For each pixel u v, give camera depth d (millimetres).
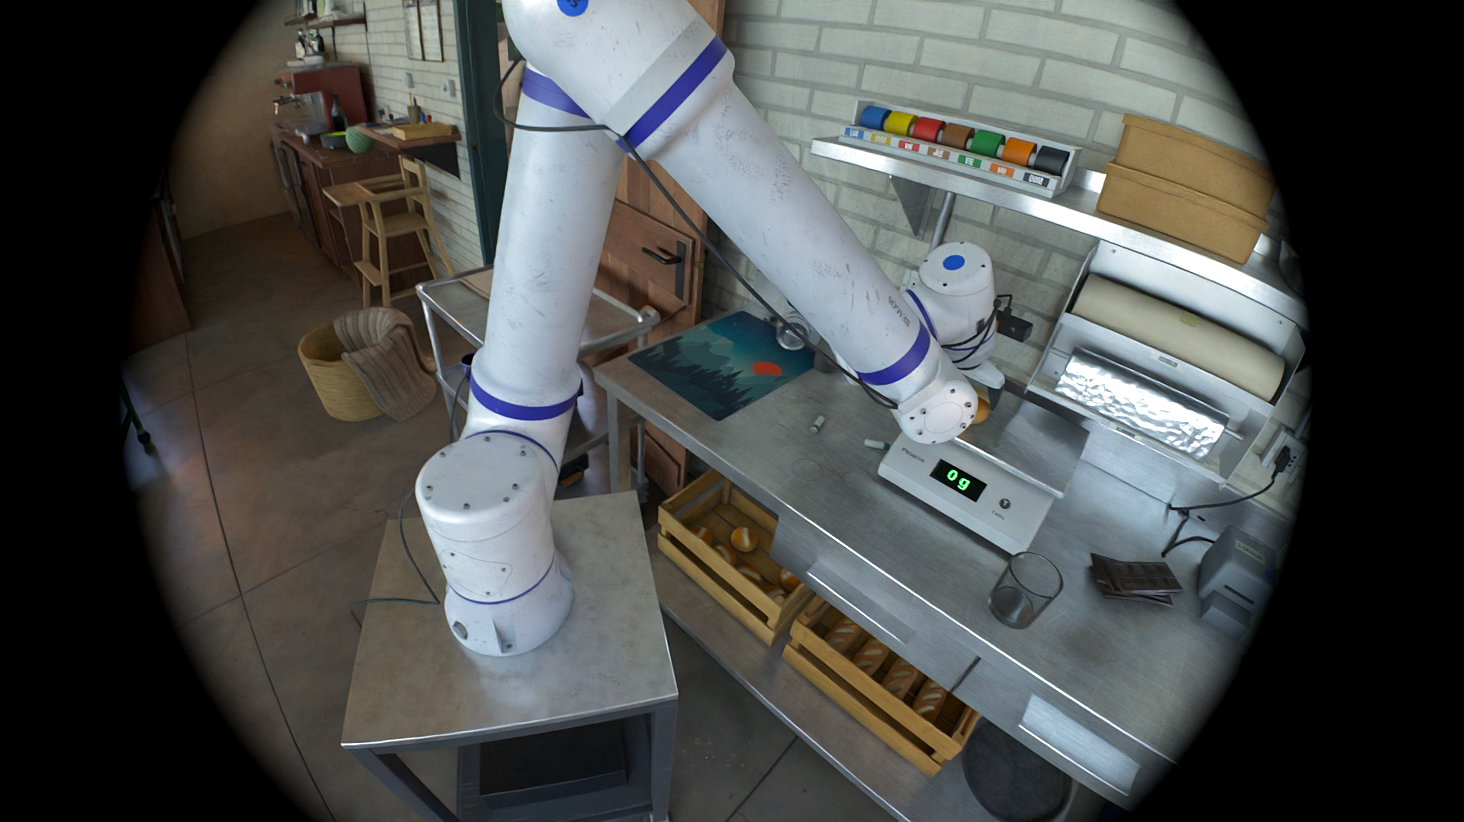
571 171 556
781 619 1460
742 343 1341
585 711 677
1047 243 984
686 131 424
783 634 1430
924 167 852
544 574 723
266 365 2552
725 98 427
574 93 414
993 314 714
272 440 2109
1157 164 652
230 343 2689
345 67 2971
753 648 1389
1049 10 820
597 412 1695
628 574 866
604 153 562
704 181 459
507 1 367
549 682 705
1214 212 620
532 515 650
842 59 1124
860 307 539
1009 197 778
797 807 1228
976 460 905
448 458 659
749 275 1555
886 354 576
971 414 627
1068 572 814
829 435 1064
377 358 2156
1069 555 845
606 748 1045
